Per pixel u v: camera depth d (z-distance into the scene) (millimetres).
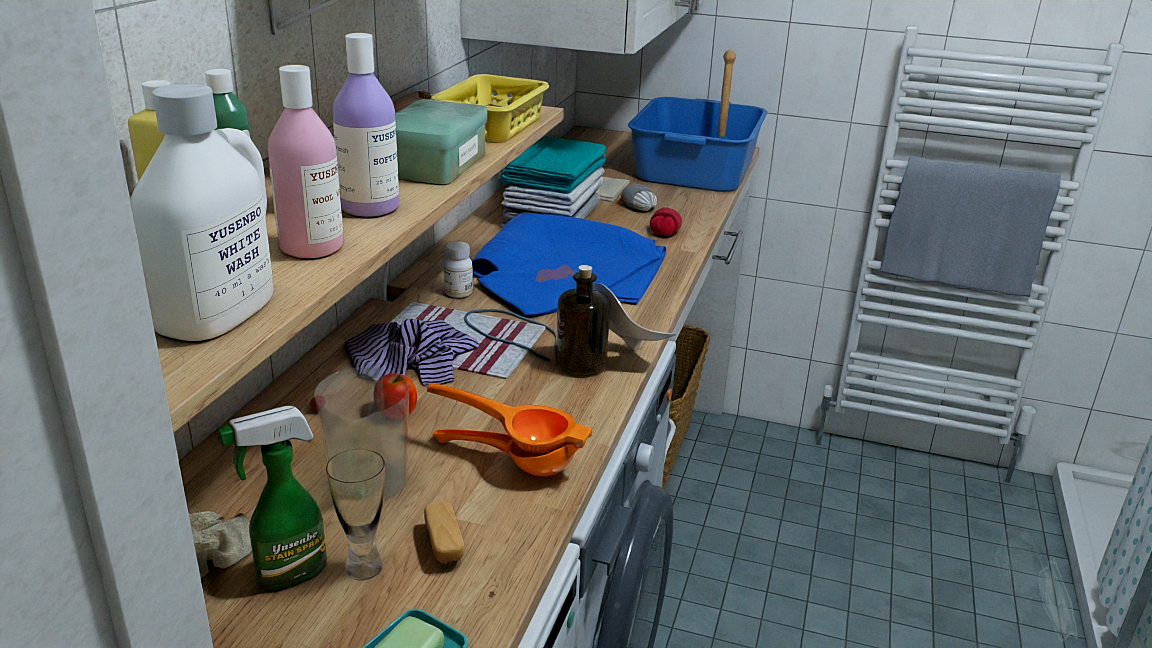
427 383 1528
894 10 2488
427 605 1105
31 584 452
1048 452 2879
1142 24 2335
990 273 2587
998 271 2584
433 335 1588
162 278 906
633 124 2421
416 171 1368
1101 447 2823
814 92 2637
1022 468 2927
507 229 1990
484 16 1961
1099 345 2697
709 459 2926
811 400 3045
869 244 2683
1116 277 2605
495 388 1532
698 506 2721
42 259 416
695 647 2252
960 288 2656
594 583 1433
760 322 2983
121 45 1105
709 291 2968
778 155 2742
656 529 1631
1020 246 2530
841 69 2590
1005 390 2837
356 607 1098
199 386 869
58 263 424
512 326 1713
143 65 1144
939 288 2665
